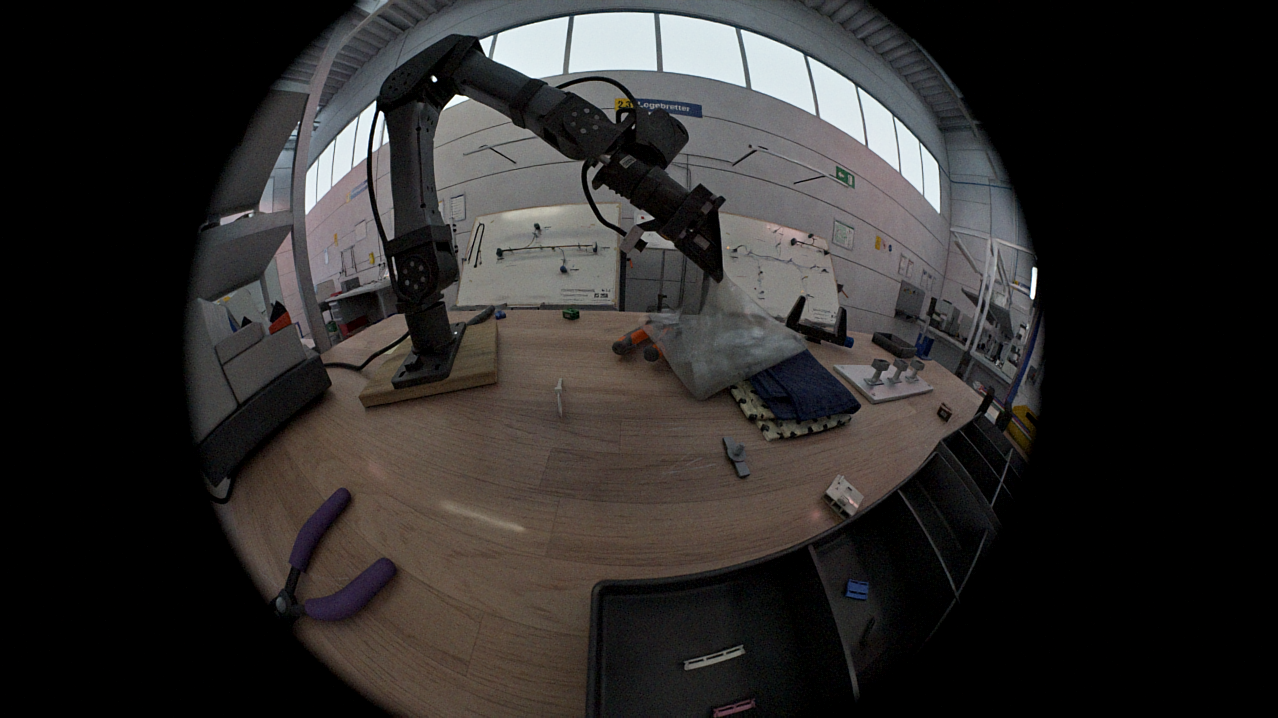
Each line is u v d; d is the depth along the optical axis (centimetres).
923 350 28.6
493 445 16.2
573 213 180.2
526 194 198.9
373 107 106.0
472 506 11.1
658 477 14.4
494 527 10.2
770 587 6.1
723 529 10.3
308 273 21.5
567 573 8.3
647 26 91.8
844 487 9.8
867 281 197.4
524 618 5.6
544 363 28.7
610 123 17.5
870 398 18.7
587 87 140.8
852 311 220.2
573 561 9.0
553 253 177.8
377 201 187.8
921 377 21.5
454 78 10.6
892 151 95.2
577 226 178.8
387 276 214.0
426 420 17.5
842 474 11.5
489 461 14.8
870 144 108.1
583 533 10.6
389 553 6.1
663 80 131.9
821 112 112.7
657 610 6.3
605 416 20.2
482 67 10.8
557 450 16.5
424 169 16.3
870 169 125.5
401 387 18.7
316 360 14.4
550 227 180.1
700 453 16.1
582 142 18.1
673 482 13.9
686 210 21.1
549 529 10.7
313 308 24.6
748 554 8.5
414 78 7.7
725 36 85.0
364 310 233.9
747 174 172.8
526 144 173.0
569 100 16.0
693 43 100.4
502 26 78.9
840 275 202.8
